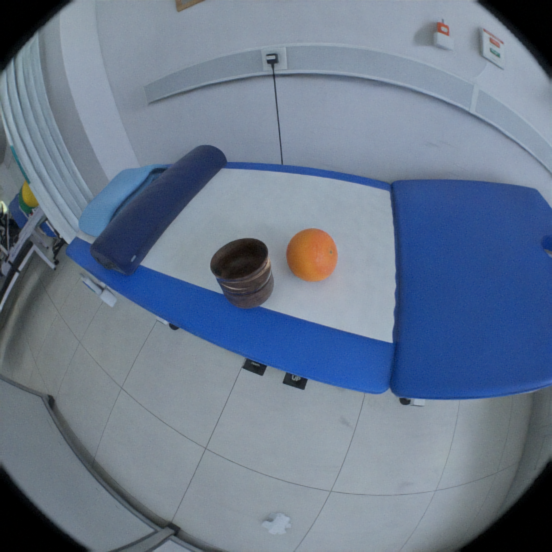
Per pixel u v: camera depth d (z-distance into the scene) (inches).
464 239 13.70
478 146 15.49
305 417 29.38
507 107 7.16
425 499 13.07
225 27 14.47
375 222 19.36
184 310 15.24
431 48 8.85
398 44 10.85
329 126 24.70
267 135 29.18
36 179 21.48
